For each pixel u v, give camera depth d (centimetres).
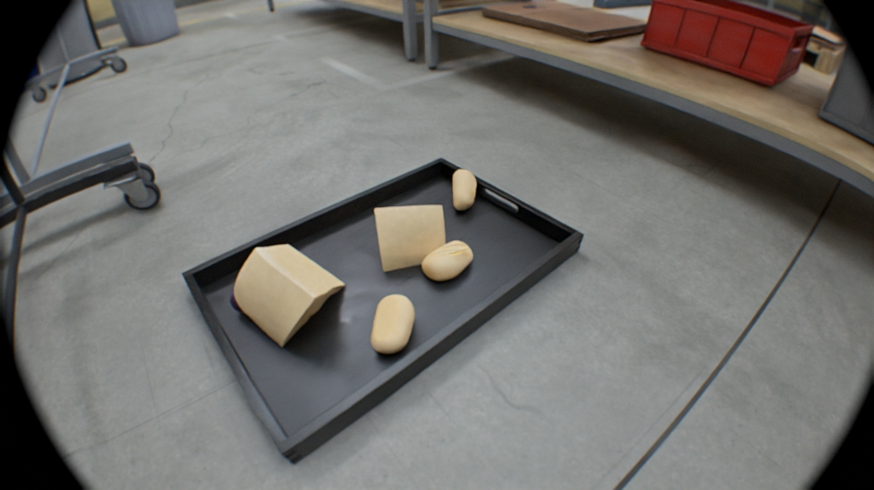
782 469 42.7
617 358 57.1
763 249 75.3
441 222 69.8
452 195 88.3
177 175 97.1
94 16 288.0
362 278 68.8
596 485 43.6
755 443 46.0
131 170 78.0
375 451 47.1
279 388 52.7
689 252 74.7
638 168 98.9
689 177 96.0
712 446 46.3
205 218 83.1
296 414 49.9
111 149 81.6
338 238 77.0
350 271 70.1
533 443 47.9
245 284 54.8
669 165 100.4
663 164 100.7
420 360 53.2
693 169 99.1
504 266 71.0
